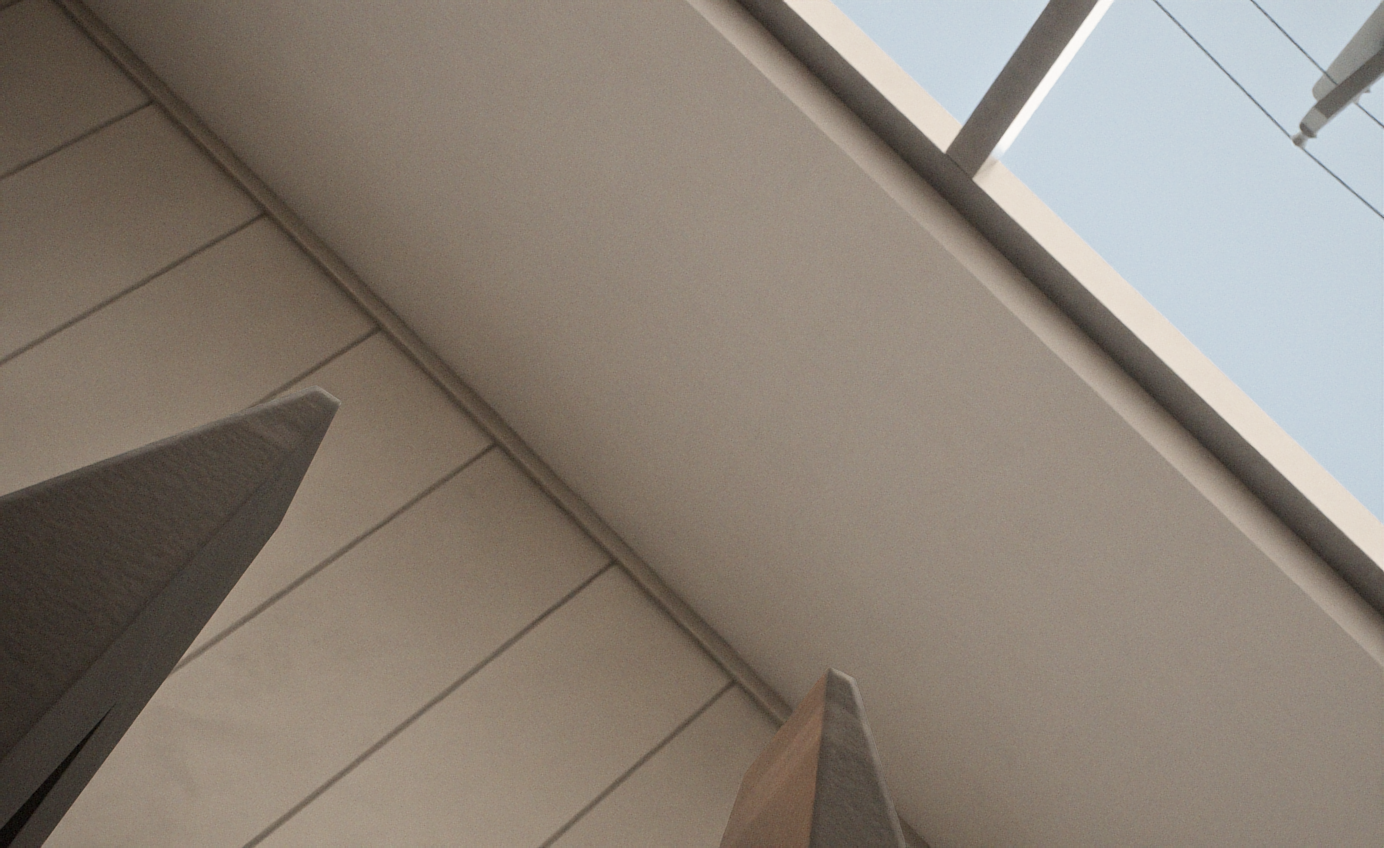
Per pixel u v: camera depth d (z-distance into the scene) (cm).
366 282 325.0
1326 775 271.9
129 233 316.3
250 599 295.2
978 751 300.6
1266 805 278.7
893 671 302.6
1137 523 270.8
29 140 317.8
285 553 300.4
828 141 270.8
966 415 277.5
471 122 300.6
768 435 296.3
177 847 275.1
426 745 294.1
